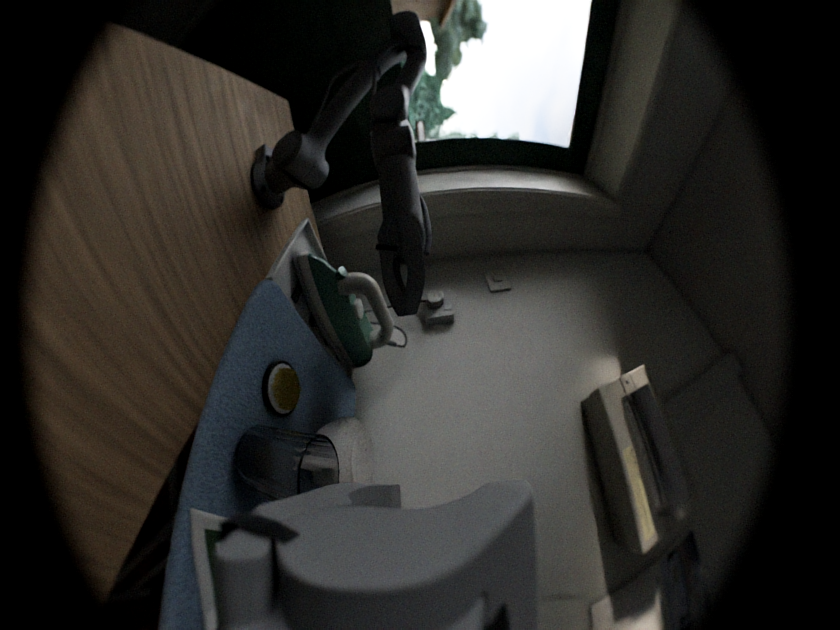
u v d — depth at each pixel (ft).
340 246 2.165
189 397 0.416
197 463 0.249
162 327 0.336
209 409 0.331
